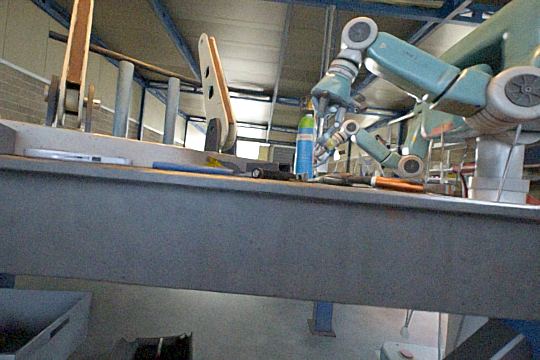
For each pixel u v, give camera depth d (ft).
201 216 0.856
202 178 0.726
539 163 15.980
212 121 2.943
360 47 1.515
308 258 0.858
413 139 3.134
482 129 1.458
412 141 3.139
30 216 0.851
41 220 0.852
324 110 1.613
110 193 0.854
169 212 0.855
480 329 1.040
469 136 2.327
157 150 2.371
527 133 1.997
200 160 2.662
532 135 1.994
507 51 1.792
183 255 0.854
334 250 0.859
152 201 0.855
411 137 3.163
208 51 3.391
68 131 1.935
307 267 0.857
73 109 2.066
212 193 0.857
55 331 3.228
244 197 0.858
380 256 0.860
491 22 1.944
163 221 0.855
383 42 1.487
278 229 0.858
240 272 0.855
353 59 1.537
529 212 0.733
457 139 2.510
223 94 3.062
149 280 0.853
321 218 0.859
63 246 0.851
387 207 0.861
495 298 0.862
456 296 0.861
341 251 0.859
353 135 3.333
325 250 0.858
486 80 1.320
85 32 2.253
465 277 0.861
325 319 3.866
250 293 0.855
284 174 1.606
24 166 0.722
